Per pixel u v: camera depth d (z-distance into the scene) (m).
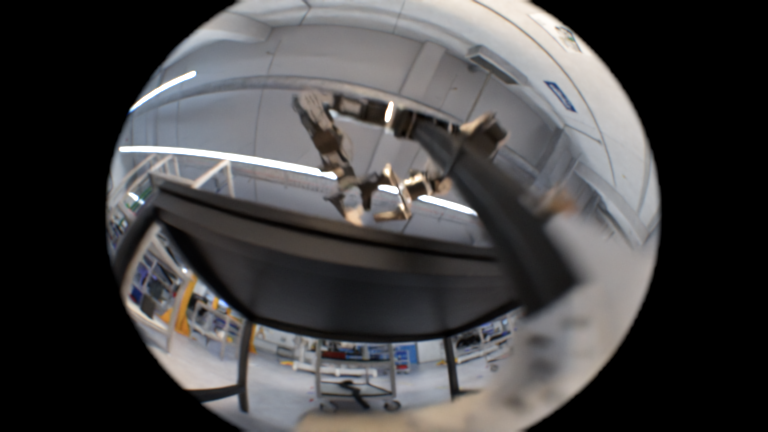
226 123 2.832
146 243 0.291
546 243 0.096
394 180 0.425
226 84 1.667
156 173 0.574
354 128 3.472
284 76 1.976
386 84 2.820
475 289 0.386
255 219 0.202
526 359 0.054
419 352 9.277
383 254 0.232
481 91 2.158
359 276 0.222
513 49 0.959
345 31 1.823
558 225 0.082
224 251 0.253
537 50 0.631
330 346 3.372
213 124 2.719
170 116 1.781
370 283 0.317
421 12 0.898
